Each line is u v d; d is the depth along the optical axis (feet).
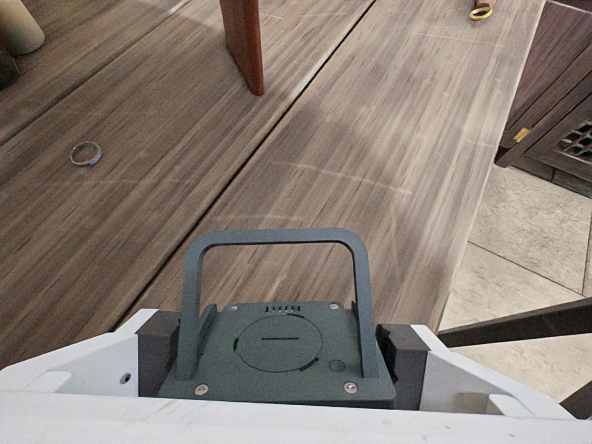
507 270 3.489
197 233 0.599
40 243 0.580
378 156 0.698
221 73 0.808
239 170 0.688
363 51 0.866
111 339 0.233
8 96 0.748
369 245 0.598
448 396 0.236
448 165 0.692
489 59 0.866
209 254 0.580
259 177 0.662
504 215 3.815
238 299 0.543
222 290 0.550
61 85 0.771
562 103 3.175
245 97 0.770
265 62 0.833
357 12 0.951
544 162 3.850
